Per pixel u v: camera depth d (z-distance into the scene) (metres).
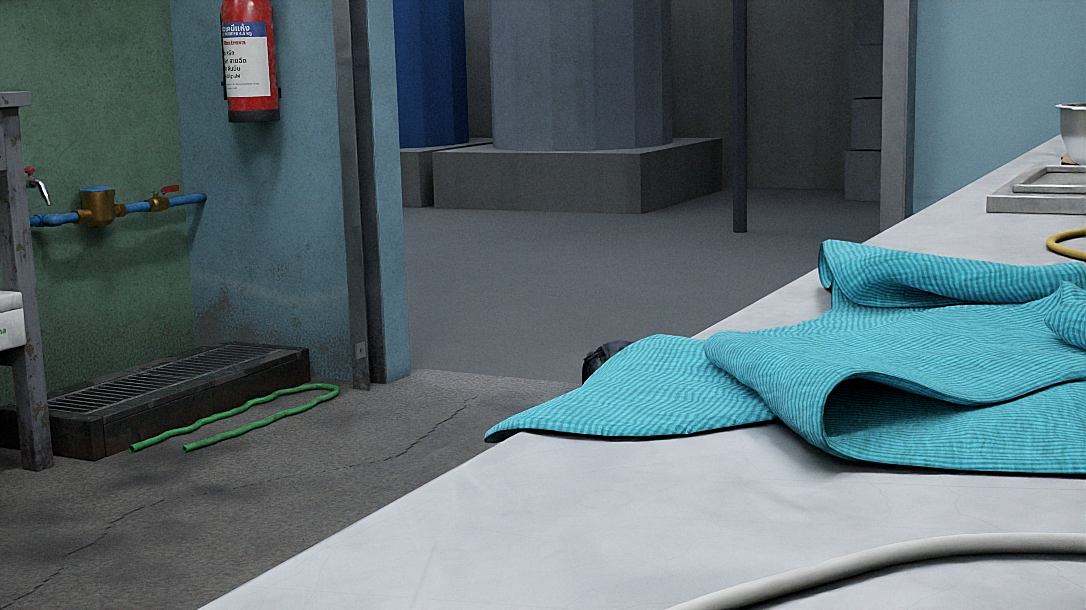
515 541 0.273
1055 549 0.256
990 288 0.469
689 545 0.268
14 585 2.372
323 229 3.790
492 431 0.366
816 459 0.322
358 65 3.633
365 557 0.266
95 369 3.725
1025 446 0.315
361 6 3.595
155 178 3.890
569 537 0.274
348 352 3.827
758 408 0.358
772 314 0.501
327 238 3.789
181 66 3.921
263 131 3.826
